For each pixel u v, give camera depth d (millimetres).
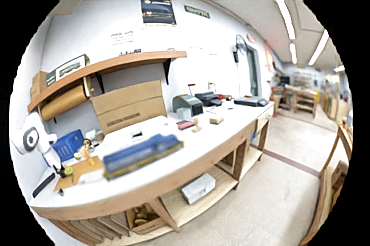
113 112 611
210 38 1153
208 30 1100
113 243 345
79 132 638
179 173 353
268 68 2602
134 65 789
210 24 1085
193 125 641
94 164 390
